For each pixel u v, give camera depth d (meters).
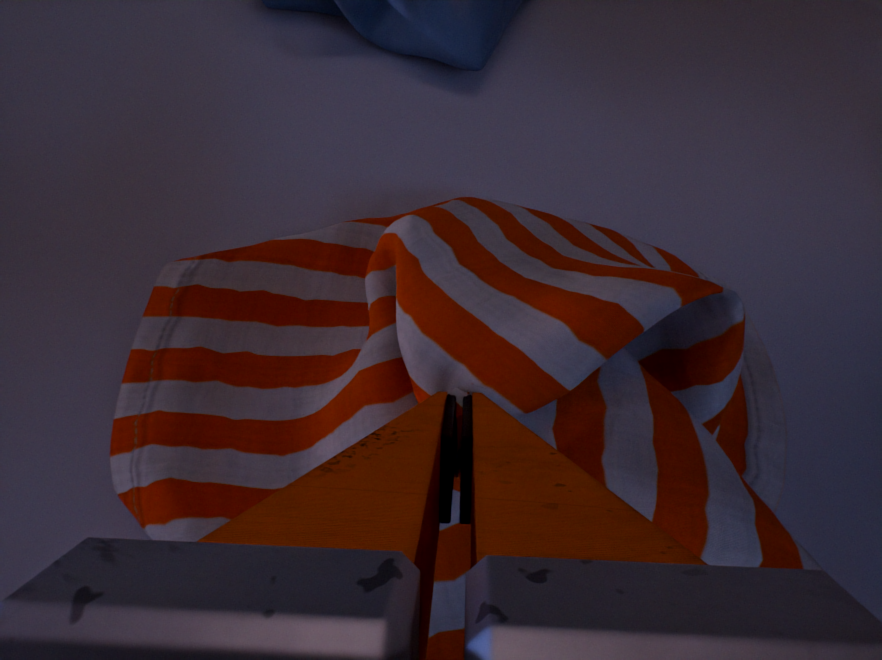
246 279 0.200
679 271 0.210
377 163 0.250
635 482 0.132
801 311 0.205
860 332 0.200
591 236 0.199
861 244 0.225
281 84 0.284
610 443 0.139
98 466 0.170
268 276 0.202
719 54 0.303
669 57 0.301
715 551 0.126
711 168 0.250
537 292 0.150
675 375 0.158
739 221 0.231
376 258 0.179
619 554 0.056
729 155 0.255
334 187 0.241
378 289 0.174
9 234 0.224
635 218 0.232
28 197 0.236
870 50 0.307
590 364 0.139
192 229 0.226
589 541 0.059
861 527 0.161
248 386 0.183
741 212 0.234
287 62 0.295
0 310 0.202
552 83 0.286
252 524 0.061
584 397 0.147
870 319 0.204
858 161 0.254
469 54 0.266
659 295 0.139
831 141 0.262
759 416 0.180
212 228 0.226
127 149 0.254
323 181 0.243
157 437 0.166
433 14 0.267
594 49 0.305
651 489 0.131
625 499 0.130
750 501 0.133
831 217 0.233
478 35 0.266
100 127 0.263
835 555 0.157
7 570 0.153
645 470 0.133
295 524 0.062
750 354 0.193
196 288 0.197
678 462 0.135
